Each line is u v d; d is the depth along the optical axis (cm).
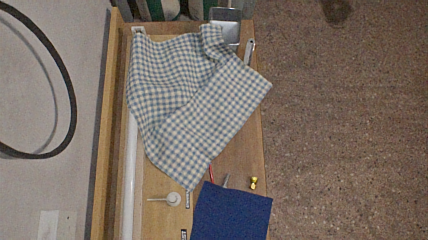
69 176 71.6
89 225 82.6
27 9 55.7
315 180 168.5
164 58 97.8
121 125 92.7
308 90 185.0
